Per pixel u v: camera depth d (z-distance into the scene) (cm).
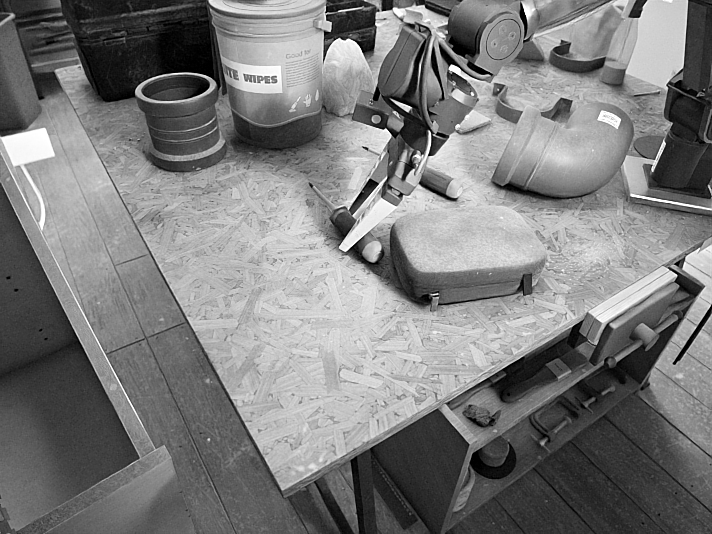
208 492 124.0
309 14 82.3
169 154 87.5
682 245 76.7
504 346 61.2
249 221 78.6
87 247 192.0
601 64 131.2
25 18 347.2
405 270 64.1
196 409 141.4
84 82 117.4
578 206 83.8
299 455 50.3
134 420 59.5
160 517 77.7
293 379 57.0
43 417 121.2
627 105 114.6
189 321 63.1
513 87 120.2
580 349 108.5
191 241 74.7
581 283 69.9
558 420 135.5
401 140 64.1
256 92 88.1
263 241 75.0
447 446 95.6
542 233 78.1
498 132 102.7
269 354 59.6
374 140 98.8
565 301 67.2
